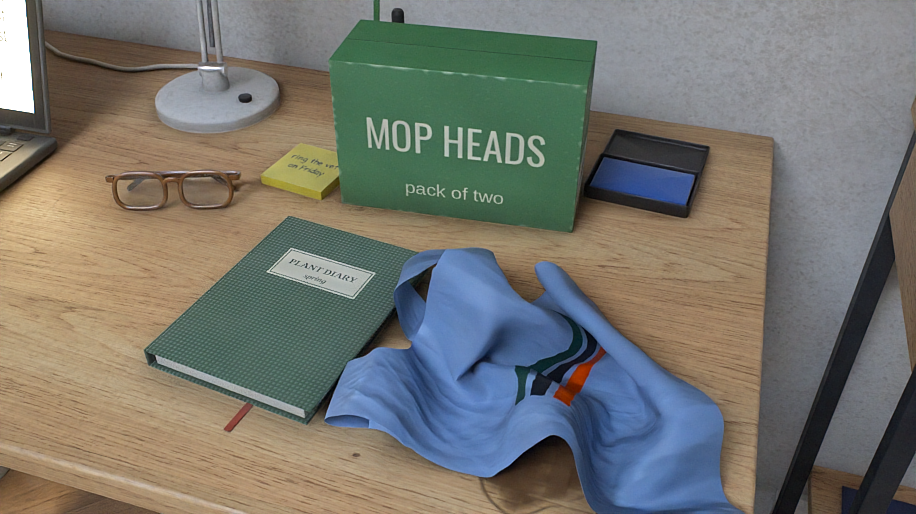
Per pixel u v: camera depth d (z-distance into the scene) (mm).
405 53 809
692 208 891
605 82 1055
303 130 1017
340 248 802
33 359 711
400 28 855
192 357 686
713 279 798
